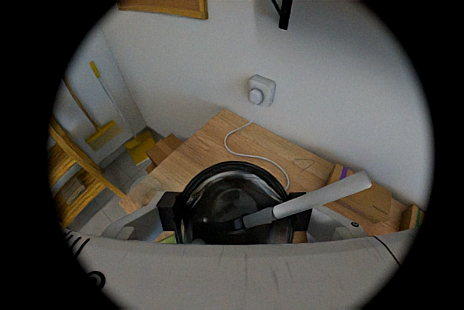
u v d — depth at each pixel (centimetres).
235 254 5.3
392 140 41.2
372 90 36.9
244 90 61.5
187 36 59.0
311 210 9.2
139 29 71.5
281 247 5.7
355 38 32.1
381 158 46.6
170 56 72.6
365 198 44.8
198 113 91.8
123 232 6.8
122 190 133.0
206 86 72.5
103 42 97.7
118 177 139.6
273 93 53.6
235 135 64.0
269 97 52.5
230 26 47.2
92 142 125.4
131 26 73.2
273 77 51.1
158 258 5.0
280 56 45.2
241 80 59.2
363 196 45.1
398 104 34.9
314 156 59.4
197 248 5.6
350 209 47.9
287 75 47.9
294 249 5.6
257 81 51.3
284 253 5.4
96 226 115.0
